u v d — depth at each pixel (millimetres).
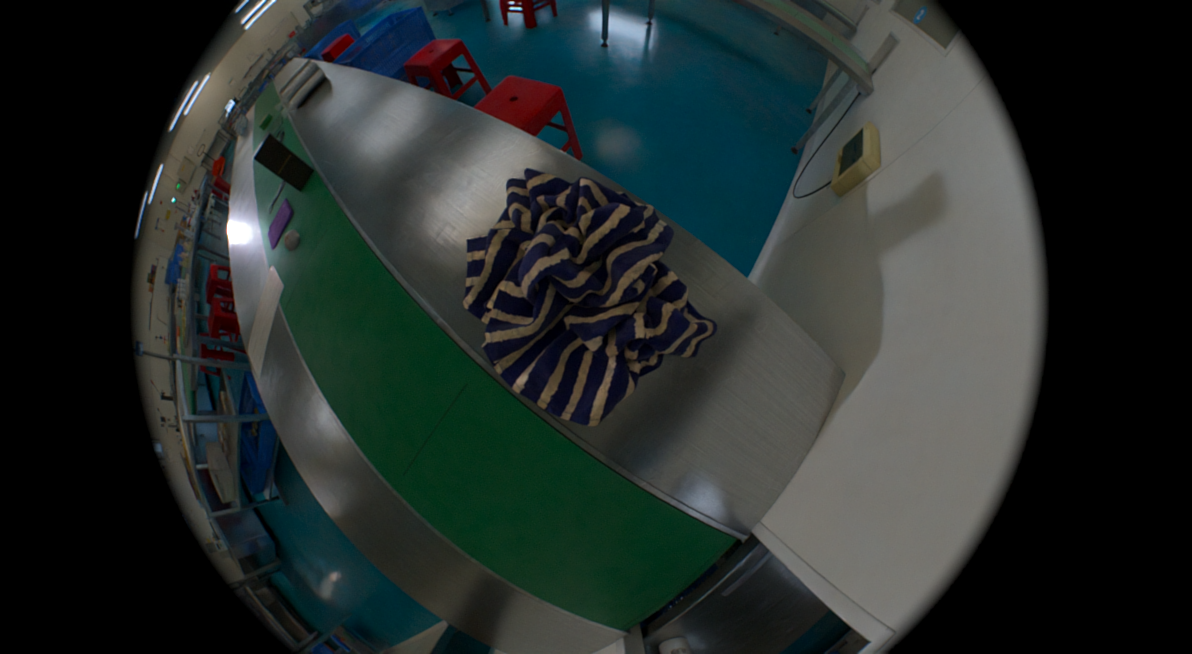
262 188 497
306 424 359
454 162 453
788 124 1400
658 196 1274
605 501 344
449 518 335
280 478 948
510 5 1428
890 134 440
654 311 359
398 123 487
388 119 493
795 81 1527
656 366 377
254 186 510
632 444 362
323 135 510
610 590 307
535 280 326
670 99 1411
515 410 371
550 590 307
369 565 874
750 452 353
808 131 1141
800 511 269
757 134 1367
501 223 406
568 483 350
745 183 1292
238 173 568
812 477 299
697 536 326
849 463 247
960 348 128
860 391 312
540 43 1563
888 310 326
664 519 335
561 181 417
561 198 375
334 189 460
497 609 293
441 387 377
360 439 357
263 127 595
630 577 312
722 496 341
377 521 326
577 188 384
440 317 402
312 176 474
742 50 1585
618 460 358
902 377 231
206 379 1046
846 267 533
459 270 412
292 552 759
